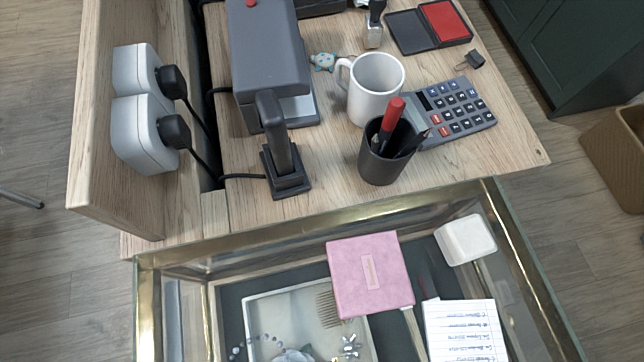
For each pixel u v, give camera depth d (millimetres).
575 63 1411
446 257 384
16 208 1379
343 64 452
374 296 343
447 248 374
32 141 1511
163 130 373
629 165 1361
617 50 1226
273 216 440
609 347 1214
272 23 436
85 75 337
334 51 564
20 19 1825
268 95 315
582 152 1557
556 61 1501
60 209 1382
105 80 355
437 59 562
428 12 589
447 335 352
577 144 1574
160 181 446
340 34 581
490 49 1815
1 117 1561
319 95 525
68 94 1624
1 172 1444
